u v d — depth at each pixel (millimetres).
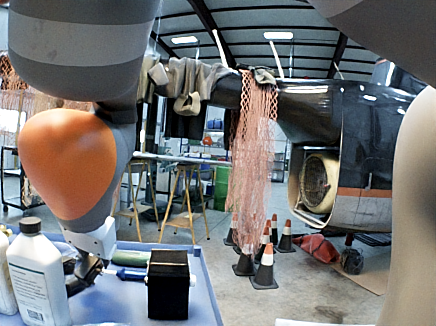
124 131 331
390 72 2234
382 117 1756
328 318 1530
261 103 1991
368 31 110
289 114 2010
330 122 1819
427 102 171
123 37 162
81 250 461
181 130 2191
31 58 139
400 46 101
